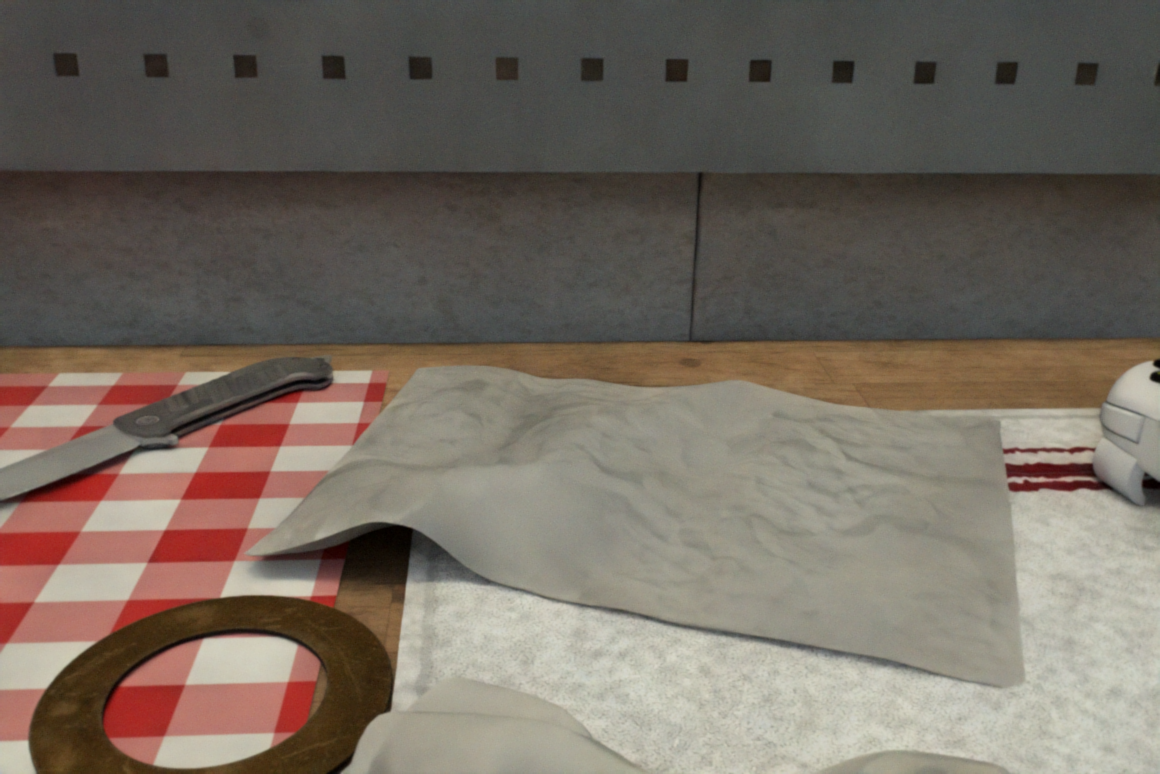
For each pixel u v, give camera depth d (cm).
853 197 61.2
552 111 51.0
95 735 31.0
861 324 64.2
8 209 58.4
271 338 62.1
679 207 60.8
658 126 51.6
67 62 55.8
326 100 50.1
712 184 60.4
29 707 32.3
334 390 53.3
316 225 59.8
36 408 50.8
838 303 63.6
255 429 49.2
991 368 57.5
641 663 34.4
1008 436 49.6
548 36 49.7
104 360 56.3
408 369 56.0
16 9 47.8
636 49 50.2
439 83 50.2
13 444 47.5
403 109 50.5
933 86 51.7
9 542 40.4
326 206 59.4
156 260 60.0
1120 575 39.4
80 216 58.8
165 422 47.6
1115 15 51.0
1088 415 51.8
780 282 62.8
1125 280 64.2
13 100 49.2
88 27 48.3
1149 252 63.6
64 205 58.5
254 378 52.1
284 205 59.3
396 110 50.5
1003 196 61.7
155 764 30.3
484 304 62.2
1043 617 37.0
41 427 49.0
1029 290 64.0
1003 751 31.1
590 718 32.1
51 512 42.4
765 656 34.8
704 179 60.3
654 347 59.3
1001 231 62.5
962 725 32.1
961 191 61.5
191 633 35.3
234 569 39.1
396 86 50.1
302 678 33.7
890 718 32.3
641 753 30.8
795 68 50.9
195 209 59.0
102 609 36.8
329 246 60.3
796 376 56.1
